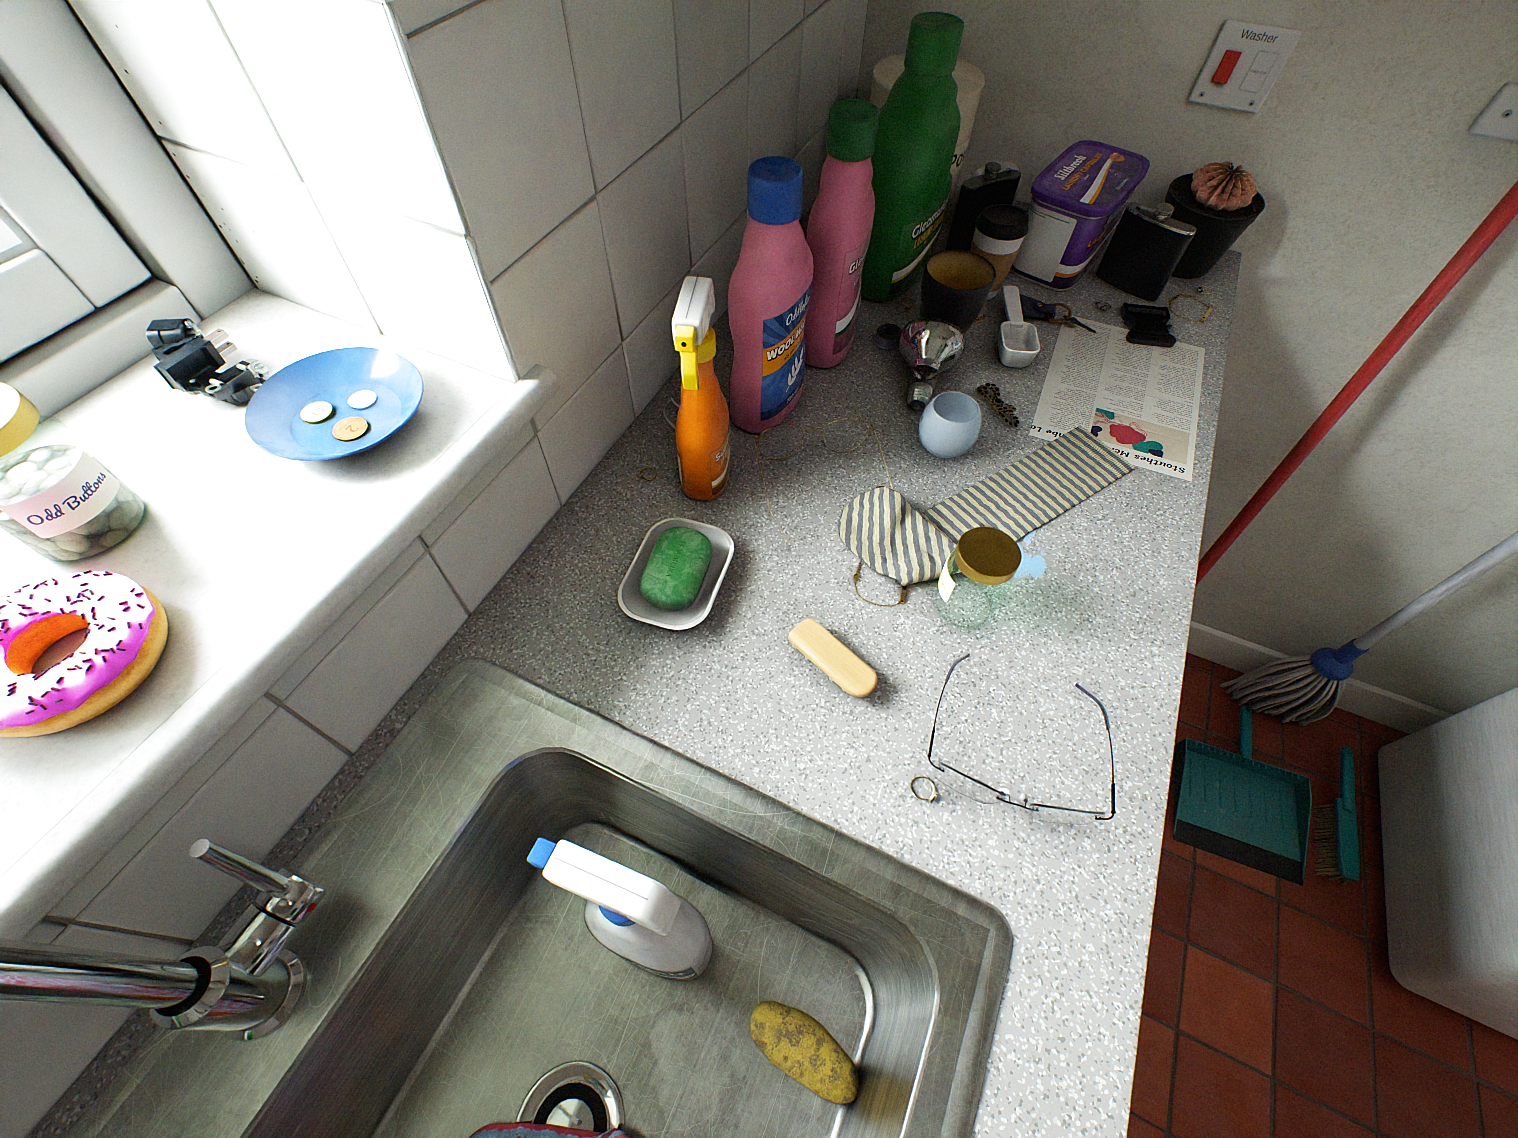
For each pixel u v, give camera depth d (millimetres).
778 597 663
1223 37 854
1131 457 777
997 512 724
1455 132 839
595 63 534
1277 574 1412
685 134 683
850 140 664
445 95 427
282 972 463
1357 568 1325
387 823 535
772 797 553
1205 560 1273
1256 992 1275
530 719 585
